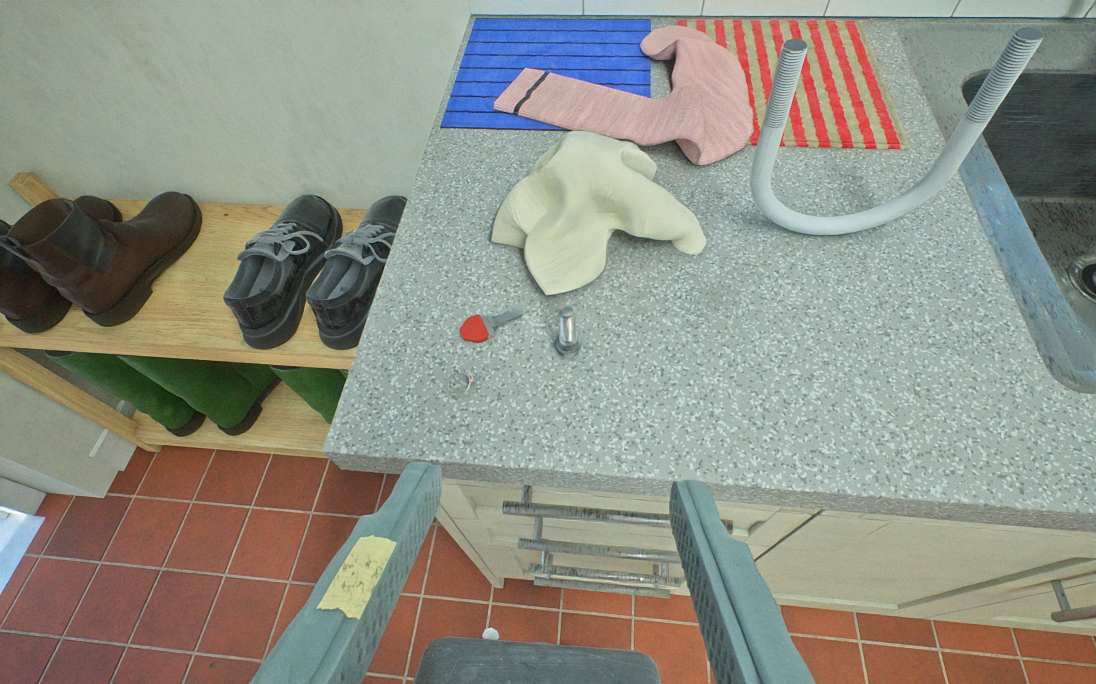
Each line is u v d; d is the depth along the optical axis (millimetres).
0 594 1228
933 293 455
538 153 573
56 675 1136
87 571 1247
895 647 1097
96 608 1203
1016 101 637
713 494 397
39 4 784
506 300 471
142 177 1058
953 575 727
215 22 781
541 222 472
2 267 831
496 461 393
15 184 1037
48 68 873
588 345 442
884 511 392
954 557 653
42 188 1070
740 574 137
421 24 755
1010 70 348
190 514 1307
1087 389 400
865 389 410
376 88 845
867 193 520
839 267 474
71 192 1114
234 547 1262
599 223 479
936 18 677
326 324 828
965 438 387
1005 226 487
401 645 1138
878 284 462
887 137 558
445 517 700
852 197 518
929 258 475
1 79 899
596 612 1156
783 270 475
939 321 440
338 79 838
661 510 582
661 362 431
